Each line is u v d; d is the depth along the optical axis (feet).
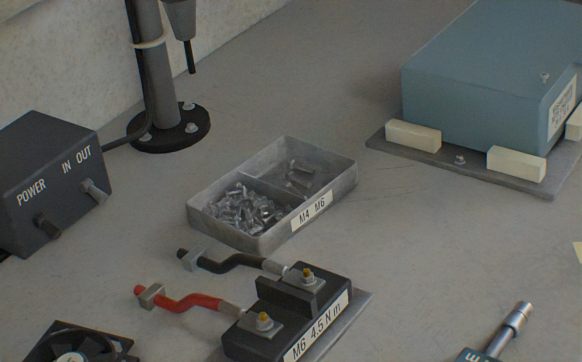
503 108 2.793
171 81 3.235
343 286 2.379
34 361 2.313
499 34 3.101
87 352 2.337
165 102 3.247
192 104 3.434
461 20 3.228
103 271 2.700
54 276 2.703
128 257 2.746
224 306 2.317
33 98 3.138
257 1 4.083
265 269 2.451
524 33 3.089
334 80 3.560
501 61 2.928
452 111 2.928
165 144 3.217
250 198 2.866
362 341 2.329
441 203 2.797
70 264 2.747
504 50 2.993
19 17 2.985
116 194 3.050
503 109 2.795
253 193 2.903
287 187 2.911
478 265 2.526
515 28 3.130
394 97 3.393
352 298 2.447
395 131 3.040
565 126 2.948
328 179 2.970
